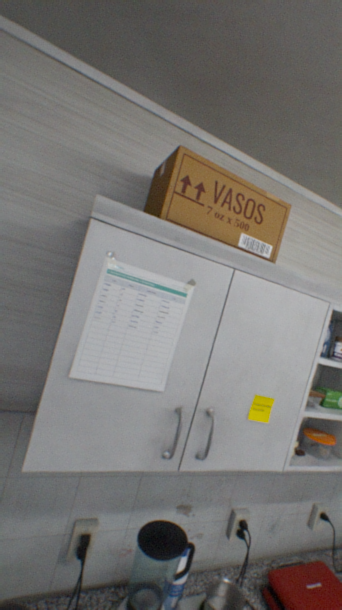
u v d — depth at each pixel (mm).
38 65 856
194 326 826
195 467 884
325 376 1407
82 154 930
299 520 1542
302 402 1034
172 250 773
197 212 815
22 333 922
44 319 943
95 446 752
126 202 1002
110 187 976
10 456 944
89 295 702
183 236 764
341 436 1261
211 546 1323
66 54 870
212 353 861
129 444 789
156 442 821
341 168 1075
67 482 1027
